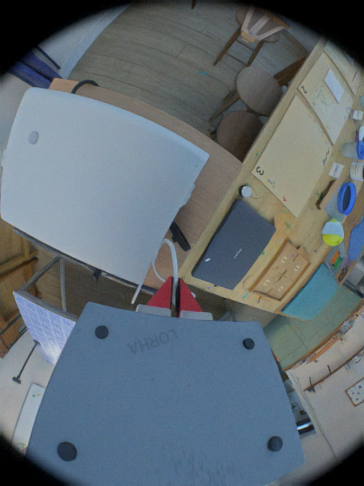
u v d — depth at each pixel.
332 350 1.282
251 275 0.598
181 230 0.241
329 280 0.749
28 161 0.083
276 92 0.409
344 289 1.280
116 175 0.114
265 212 0.463
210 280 0.539
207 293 1.627
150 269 0.269
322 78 0.178
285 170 0.385
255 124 0.511
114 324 0.055
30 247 1.035
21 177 0.088
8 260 0.763
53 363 0.913
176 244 0.252
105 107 0.081
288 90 0.242
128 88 0.606
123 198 0.125
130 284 0.267
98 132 0.091
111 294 1.462
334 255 0.617
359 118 0.221
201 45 0.443
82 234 0.135
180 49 0.460
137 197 0.127
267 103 0.448
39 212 0.112
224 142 0.554
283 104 0.273
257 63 0.524
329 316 1.345
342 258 0.675
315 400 1.056
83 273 1.289
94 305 0.060
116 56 0.422
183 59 0.519
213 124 0.830
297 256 0.576
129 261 0.159
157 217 0.139
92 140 0.093
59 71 0.318
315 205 0.470
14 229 0.170
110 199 0.123
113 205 0.127
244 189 0.383
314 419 0.859
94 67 0.436
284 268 0.606
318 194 0.446
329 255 0.612
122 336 0.052
